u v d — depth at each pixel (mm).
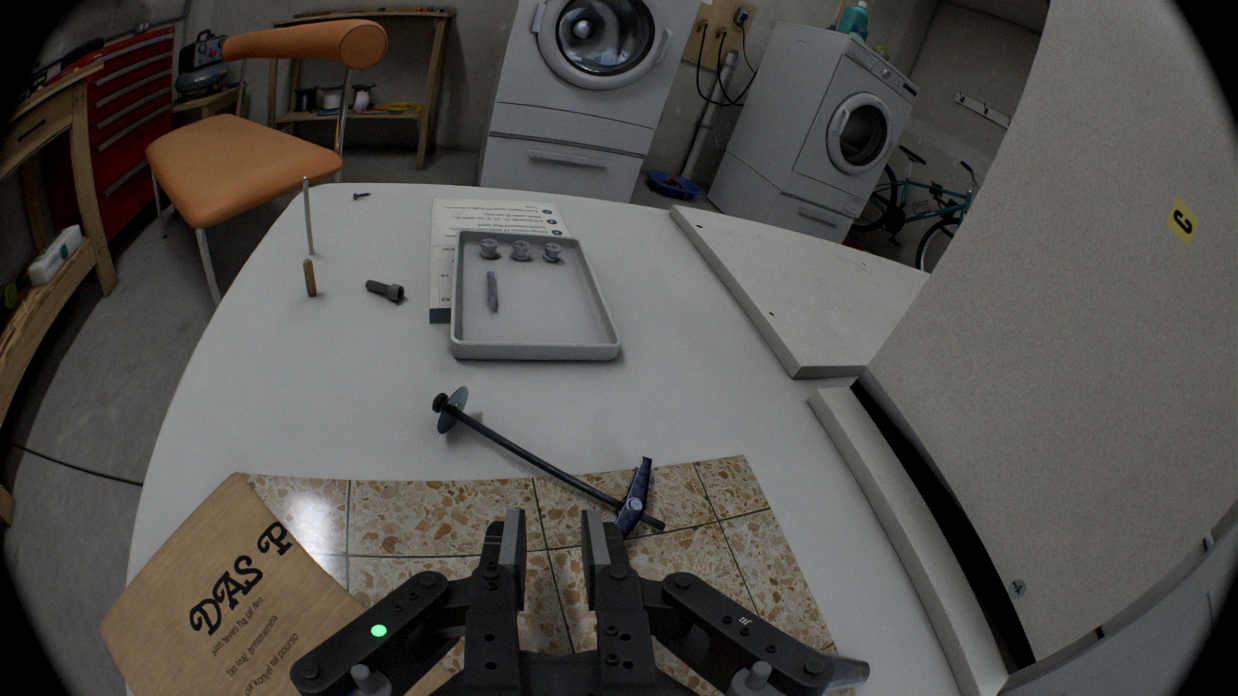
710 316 381
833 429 299
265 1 1103
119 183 653
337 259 295
